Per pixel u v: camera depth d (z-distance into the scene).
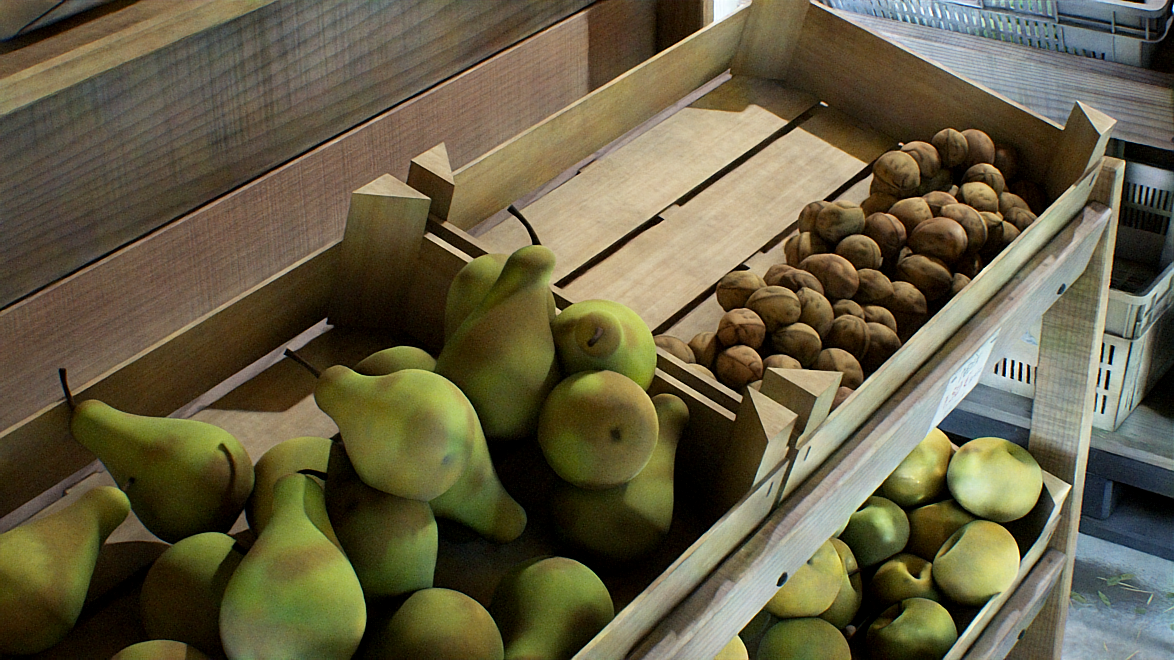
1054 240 1.508
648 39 1.730
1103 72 2.616
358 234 1.230
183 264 1.295
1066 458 1.681
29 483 1.071
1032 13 2.617
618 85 1.468
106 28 1.134
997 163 1.556
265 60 1.313
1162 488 2.975
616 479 1.094
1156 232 3.474
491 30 1.525
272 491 1.050
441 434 1.002
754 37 1.631
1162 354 3.126
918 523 1.652
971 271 1.451
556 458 1.091
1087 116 1.512
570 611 1.039
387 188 1.222
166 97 1.243
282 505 0.993
